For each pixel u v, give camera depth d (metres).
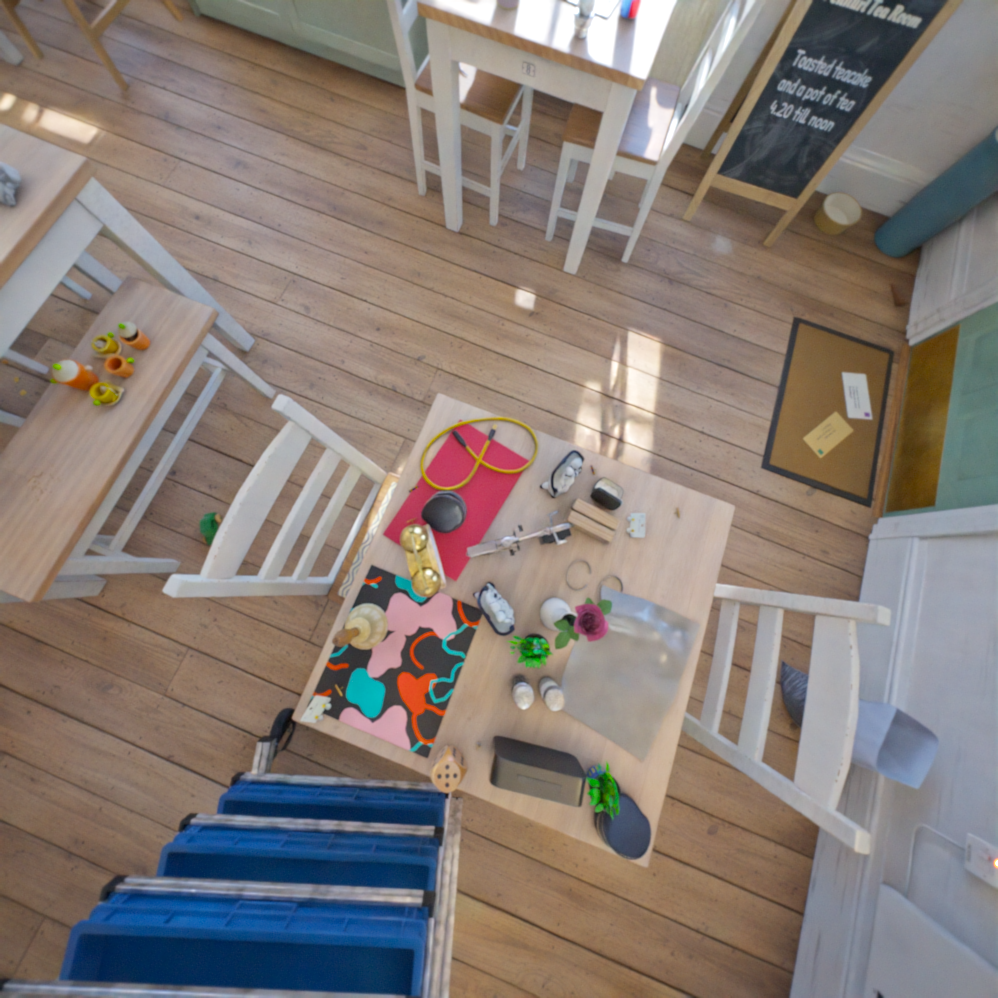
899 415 1.701
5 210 0.877
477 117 1.412
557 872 1.294
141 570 1.290
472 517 0.773
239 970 0.680
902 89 1.556
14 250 0.863
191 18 2.010
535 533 0.673
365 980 0.685
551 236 1.790
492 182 1.618
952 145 1.645
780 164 1.602
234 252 1.733
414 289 1.734
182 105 1.890
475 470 0.785
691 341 1.740
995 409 1.355
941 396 1.545
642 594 0.760
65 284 1.560
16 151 0.911
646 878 1.301
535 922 1.263
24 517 1.021
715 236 1.866
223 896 0.697
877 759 1.188
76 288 1.597
